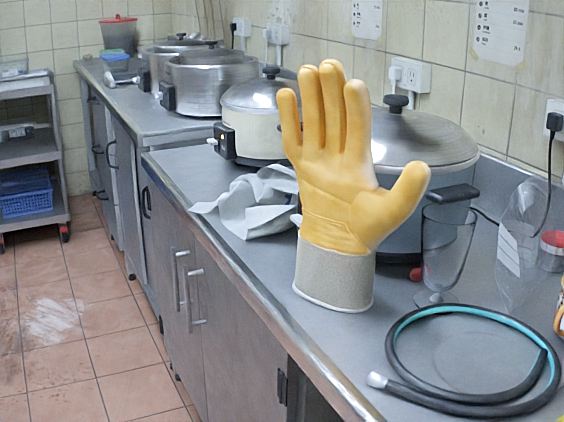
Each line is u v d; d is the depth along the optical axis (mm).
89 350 1988
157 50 1973
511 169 1077
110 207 2465
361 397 645
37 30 2956
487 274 912
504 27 1055
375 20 1458
